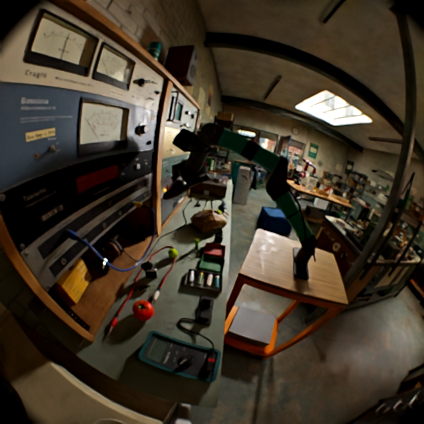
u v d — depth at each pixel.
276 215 2.460
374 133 1.914
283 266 0.527
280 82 1.937
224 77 2.248
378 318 0.823
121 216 0.358
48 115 0.079
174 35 0.497
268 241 0.674
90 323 0.212
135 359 0.194
